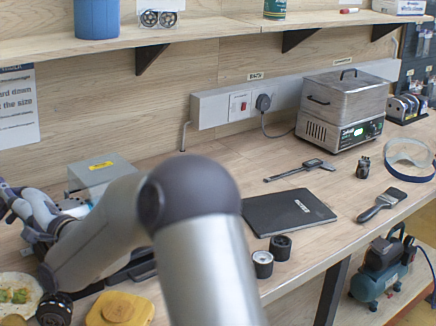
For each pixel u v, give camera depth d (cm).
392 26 170.8
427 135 159.3
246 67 142.3
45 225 69.1
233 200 40.2
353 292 161.2
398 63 191.9
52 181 113.6
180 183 38.5
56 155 111.8
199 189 38.4
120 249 49.3
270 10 125.1
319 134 140.2
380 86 140.4
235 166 129.3
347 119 134.7
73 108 110.2
